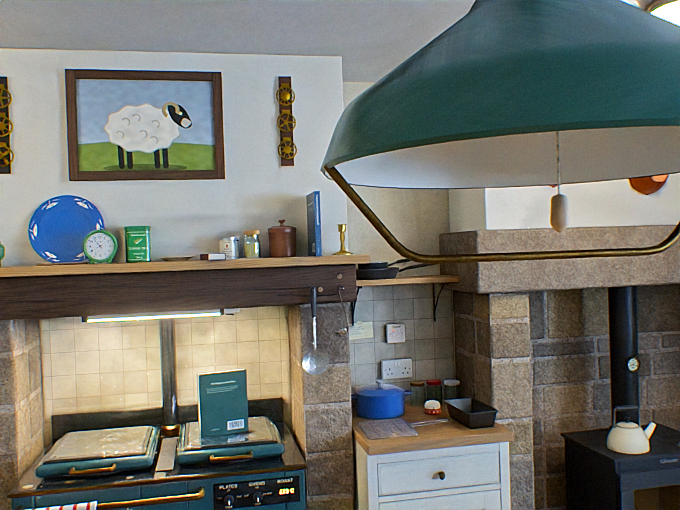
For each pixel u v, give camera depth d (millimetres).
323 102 2650
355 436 2676
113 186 2488
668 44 393
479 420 2638
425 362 3155
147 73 2489
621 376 3028
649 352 3383
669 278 2918
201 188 2554
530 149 718
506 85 392
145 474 2306
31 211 2430
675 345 3408
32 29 2233
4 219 2411
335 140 507
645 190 2885
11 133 2415
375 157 665
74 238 2431
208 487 2310
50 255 2391
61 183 2451
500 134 387
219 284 2530
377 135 443
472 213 2906
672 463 2801
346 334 2580
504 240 2757
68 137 2433
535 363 3249
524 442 2815
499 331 2788
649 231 2897
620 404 3033
